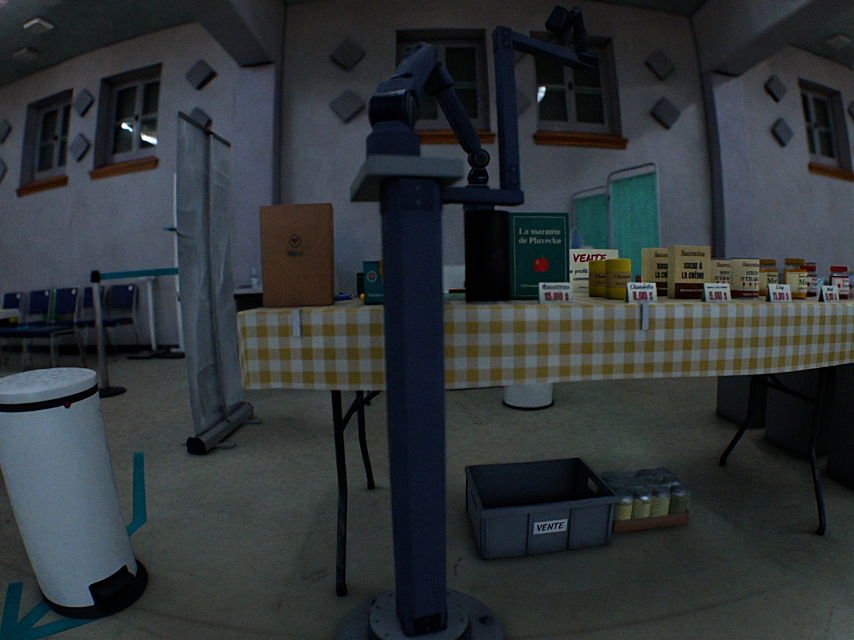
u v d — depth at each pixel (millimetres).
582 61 898
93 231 4783
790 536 1048
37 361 4284
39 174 4968
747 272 1037
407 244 684
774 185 4560
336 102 4515
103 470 935
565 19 888
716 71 4213
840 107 4441
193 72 4478
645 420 2296
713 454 1753
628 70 4463
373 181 705
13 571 882
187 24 4471
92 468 892
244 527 1346
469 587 1065
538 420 2420
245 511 1453
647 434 2085
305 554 1216
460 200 808
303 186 4694
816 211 4573
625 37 4413
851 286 2537
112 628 792
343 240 4754
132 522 1295
